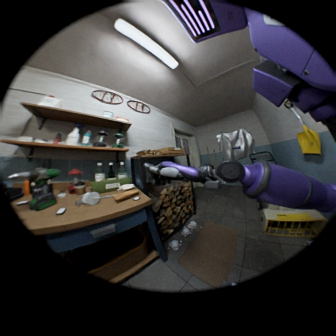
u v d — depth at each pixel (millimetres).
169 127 1447
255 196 102
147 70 552
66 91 292
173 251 221
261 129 1208
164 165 289
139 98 997
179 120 1832
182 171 240
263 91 158
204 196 1254
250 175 135
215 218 601
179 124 1771
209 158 2002
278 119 622
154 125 1169
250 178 132
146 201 298
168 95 1026
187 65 530
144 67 506
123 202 265
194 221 612
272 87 111
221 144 1842
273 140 910
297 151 400
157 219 419
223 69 541
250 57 299
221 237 304
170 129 1453
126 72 515
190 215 679
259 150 1217
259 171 124
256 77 133
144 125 1023
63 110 234
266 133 1108
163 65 516
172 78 711
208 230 430
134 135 872
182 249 239
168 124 1451
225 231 363
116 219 169
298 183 52
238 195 990
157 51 318
